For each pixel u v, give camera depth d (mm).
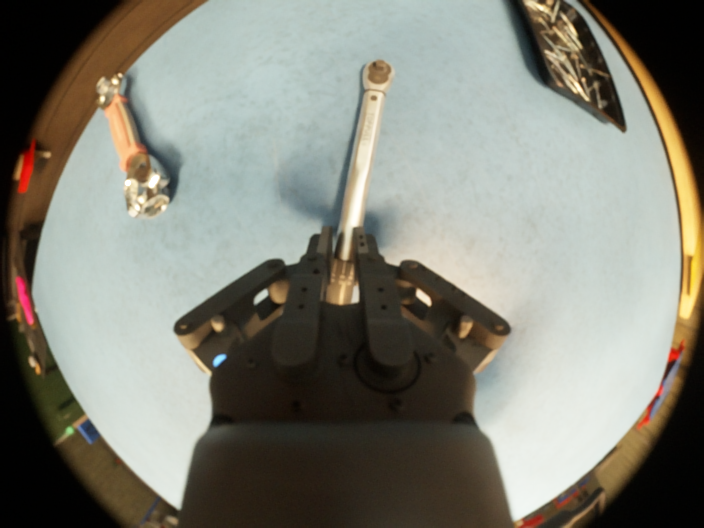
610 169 147
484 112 149
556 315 173
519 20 123
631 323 174
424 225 165
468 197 161
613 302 170
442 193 161
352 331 73
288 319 68
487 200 160
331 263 139
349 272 149
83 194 163
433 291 91
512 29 128
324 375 59
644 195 146
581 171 151
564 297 170
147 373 195
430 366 62
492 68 141
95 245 173
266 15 135
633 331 177
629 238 158
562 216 159
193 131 155
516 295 171
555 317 174
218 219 167
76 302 188
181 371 191
